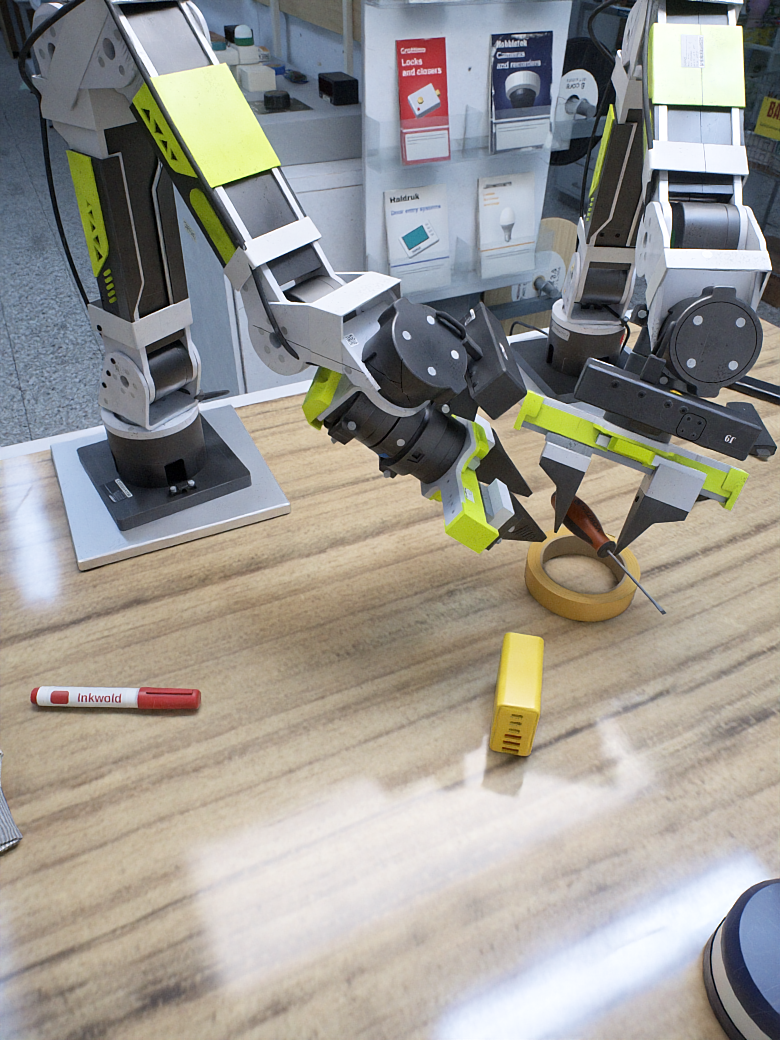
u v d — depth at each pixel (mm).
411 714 601
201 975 456
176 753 570
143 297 645
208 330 1997
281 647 650
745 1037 421
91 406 2564
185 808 537
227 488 782
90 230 604
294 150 1645
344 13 1718
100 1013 440
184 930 475
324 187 1641
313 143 1654
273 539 755
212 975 456
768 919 430
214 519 755
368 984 454
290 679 624
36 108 5705
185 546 745
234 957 464
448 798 547
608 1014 444
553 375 957
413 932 477
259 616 677
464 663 641
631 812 541
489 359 515
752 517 795
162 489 766
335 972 459
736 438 511
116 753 569
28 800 539
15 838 510
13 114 5555
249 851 514
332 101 1718
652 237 555
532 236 1774
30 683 617
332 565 728
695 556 748
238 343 1785
